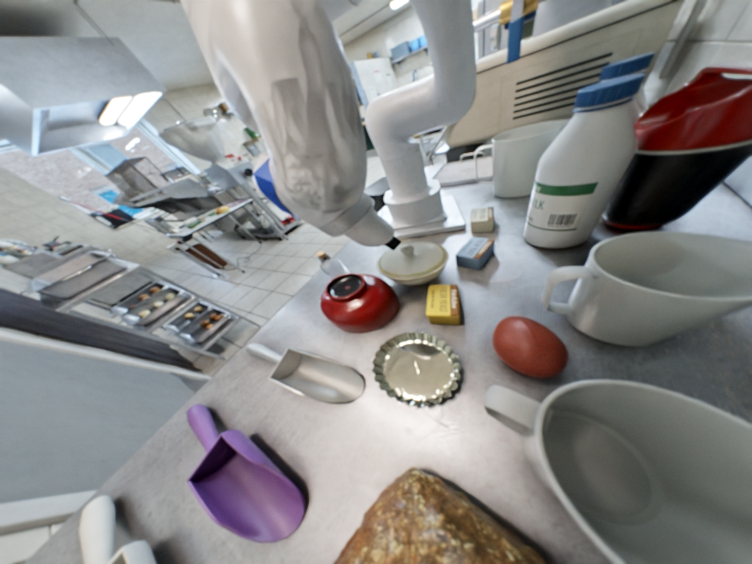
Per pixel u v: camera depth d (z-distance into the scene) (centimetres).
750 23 38.0
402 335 28.2
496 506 16.1
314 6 12.2
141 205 308.4
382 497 15.5
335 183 15.9
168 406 80.8
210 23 12.4
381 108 34.0
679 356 19.7
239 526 18.4
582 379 20.4
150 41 257.6
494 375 22.9
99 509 22.3
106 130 314.0
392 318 32.4
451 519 13.2
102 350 107.0
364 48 526.0
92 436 51.0
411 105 32.0
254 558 17.7
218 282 252.6
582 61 59.5
